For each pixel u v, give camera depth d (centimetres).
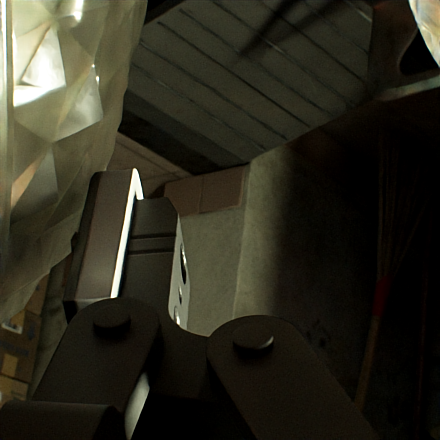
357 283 317.3
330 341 304.0
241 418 14.1
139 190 19.6
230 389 14.4
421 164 319.3
